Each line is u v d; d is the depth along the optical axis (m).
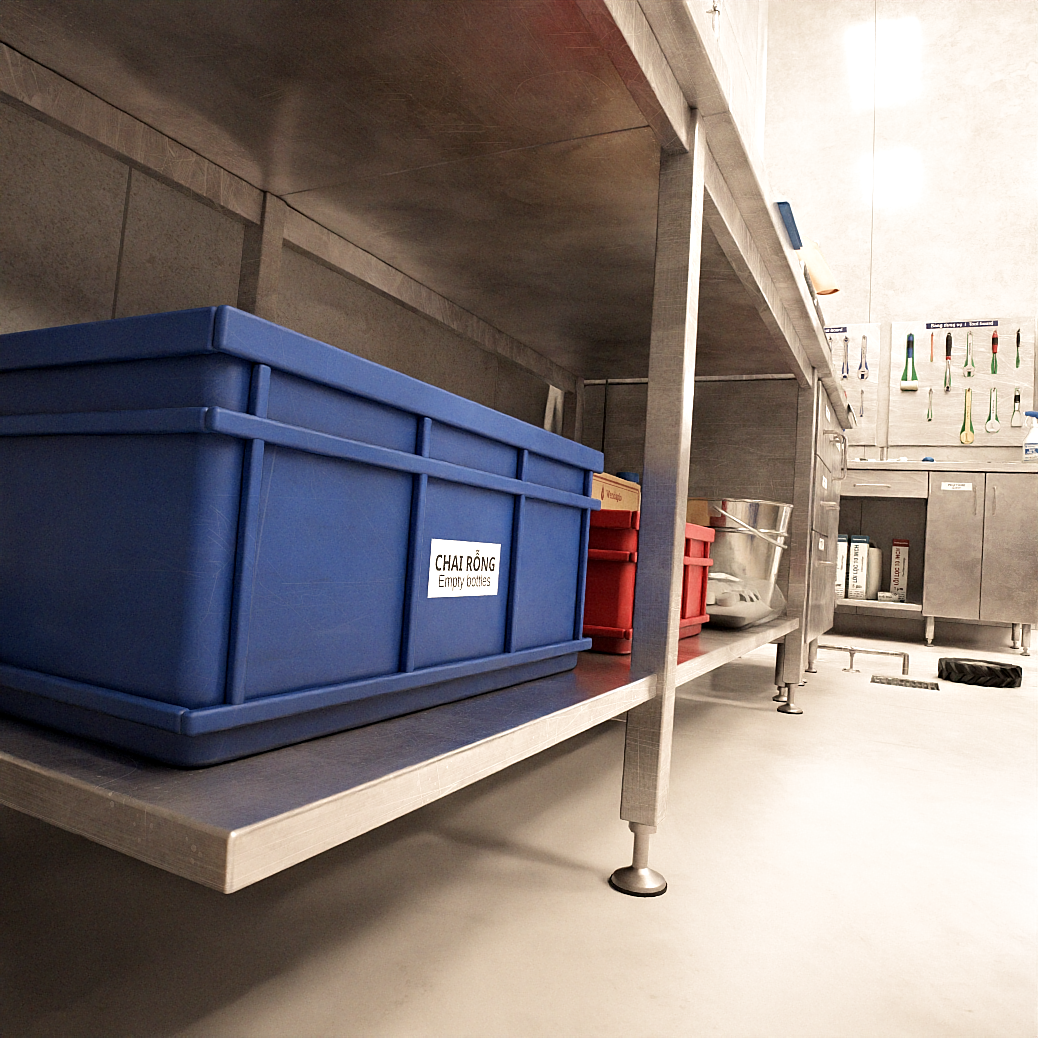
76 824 0.336
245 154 0.984
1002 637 4.019
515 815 0.998
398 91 0.824
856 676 2.533
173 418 0.368
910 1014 0.582
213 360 0.372
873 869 0.880
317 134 0.925
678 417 0.802
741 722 1.683
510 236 1.202
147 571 0.380
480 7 0.681
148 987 0.553
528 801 1.059
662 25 0.688
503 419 0.603
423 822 0.949
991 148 4.186
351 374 0.440
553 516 0.714
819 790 1.194
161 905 0.681
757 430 2.018
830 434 2.228
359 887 0.755
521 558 0.659
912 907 0.780
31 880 0.702
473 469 0.568
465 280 1.420
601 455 0.793
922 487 3.789
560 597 0.736
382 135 0.919
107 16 0.714
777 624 1.571
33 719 0.416
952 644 3.968
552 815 1.008
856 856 0.919
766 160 4.750
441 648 0.552
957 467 3.698
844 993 0.611
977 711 1.985
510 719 0.533
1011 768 1.391
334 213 1.156
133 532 0.387
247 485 0.378
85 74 0.814
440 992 0.582
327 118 0.887
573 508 0.755
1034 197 4.078
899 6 4.446
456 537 0.564
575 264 1.302
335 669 0.450
